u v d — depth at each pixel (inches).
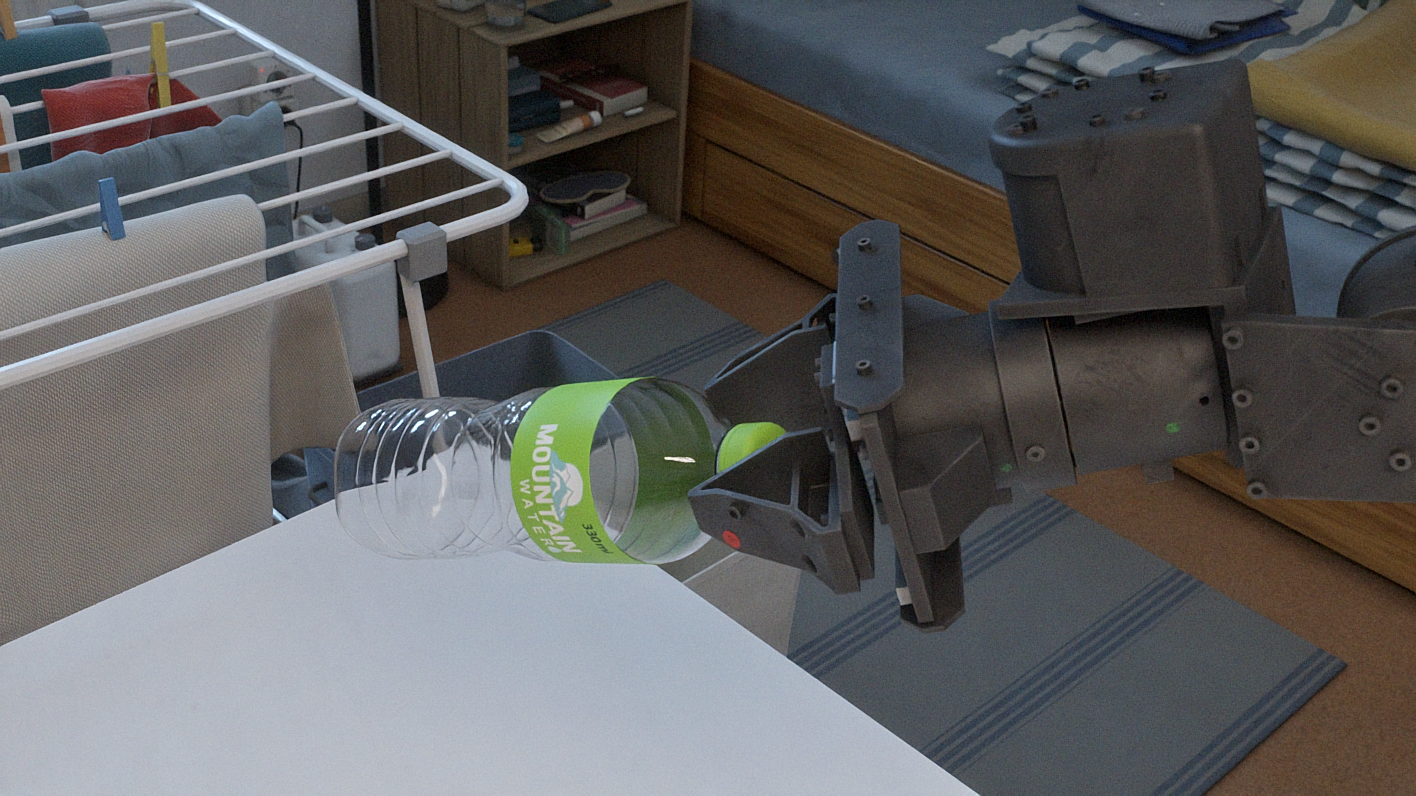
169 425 45.95
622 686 35.39
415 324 46.94
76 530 45.11
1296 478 17.84
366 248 100.26
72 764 32.55
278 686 34.76
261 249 45.47
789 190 118.44
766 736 34.35
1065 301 18.36
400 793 32.38
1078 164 17.55
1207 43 100.40
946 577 20.17
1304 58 92.97
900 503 18.41
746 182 121.61
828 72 112.61
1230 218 17.45
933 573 20.25
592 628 36.97
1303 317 17.14
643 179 127.51
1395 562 92.12
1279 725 82.35
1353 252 88.90
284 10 111.89
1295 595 91.76
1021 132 18.17
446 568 38.50
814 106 115.06
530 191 126.40
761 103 117.50
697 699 35.18
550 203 125.41
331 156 119.98
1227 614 89.55
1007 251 105.20
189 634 36.00
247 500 48.31
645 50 122.02
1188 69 18.65
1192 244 17.38
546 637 36.61
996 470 19.45
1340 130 87.58
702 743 34.06
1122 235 17.70
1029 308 18.61
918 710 81.47
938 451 18.80
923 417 19.26
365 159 122.30
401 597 37.50
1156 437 18.95
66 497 44.50
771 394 21.79
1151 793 77.61
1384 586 92.99
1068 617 88.47
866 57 110.26
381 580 37.98
